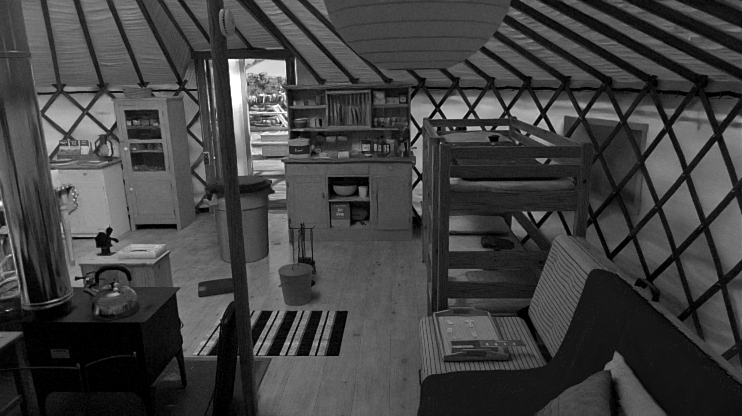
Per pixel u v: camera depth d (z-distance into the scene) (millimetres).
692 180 2885
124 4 4311
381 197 4976
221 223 4462
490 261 2774
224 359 2321
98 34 4670
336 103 5070
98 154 5762
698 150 2828
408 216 5005
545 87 4135
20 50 2026
